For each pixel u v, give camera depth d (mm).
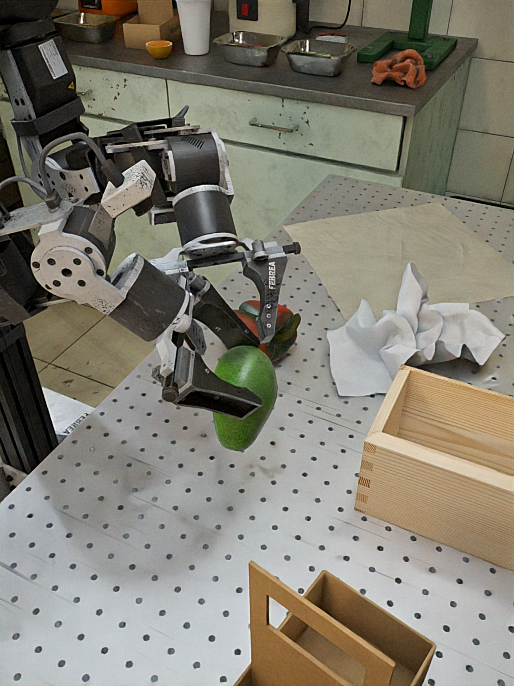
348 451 703
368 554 602
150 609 560
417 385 651
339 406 759
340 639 348
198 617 554
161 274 519
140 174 450
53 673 518
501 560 586
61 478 676
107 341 2047
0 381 803
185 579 583
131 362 1964
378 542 612
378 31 1772
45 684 511
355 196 1201
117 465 689
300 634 538
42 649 533
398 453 566
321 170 1478
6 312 504
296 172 1512
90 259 472
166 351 505
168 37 1645
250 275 629
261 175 1562
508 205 1927
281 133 1471
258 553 604
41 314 2165
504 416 623
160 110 1591
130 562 597
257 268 614
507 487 532
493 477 538
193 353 515
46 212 480
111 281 519
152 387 787
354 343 835
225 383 523
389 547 608
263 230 1656
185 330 515
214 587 577
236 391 529
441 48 1543
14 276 505
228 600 567
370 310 853
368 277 978
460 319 828
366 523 629
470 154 1892
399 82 1371
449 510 579
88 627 548
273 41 1545
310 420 741
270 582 368
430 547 608
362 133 1380
